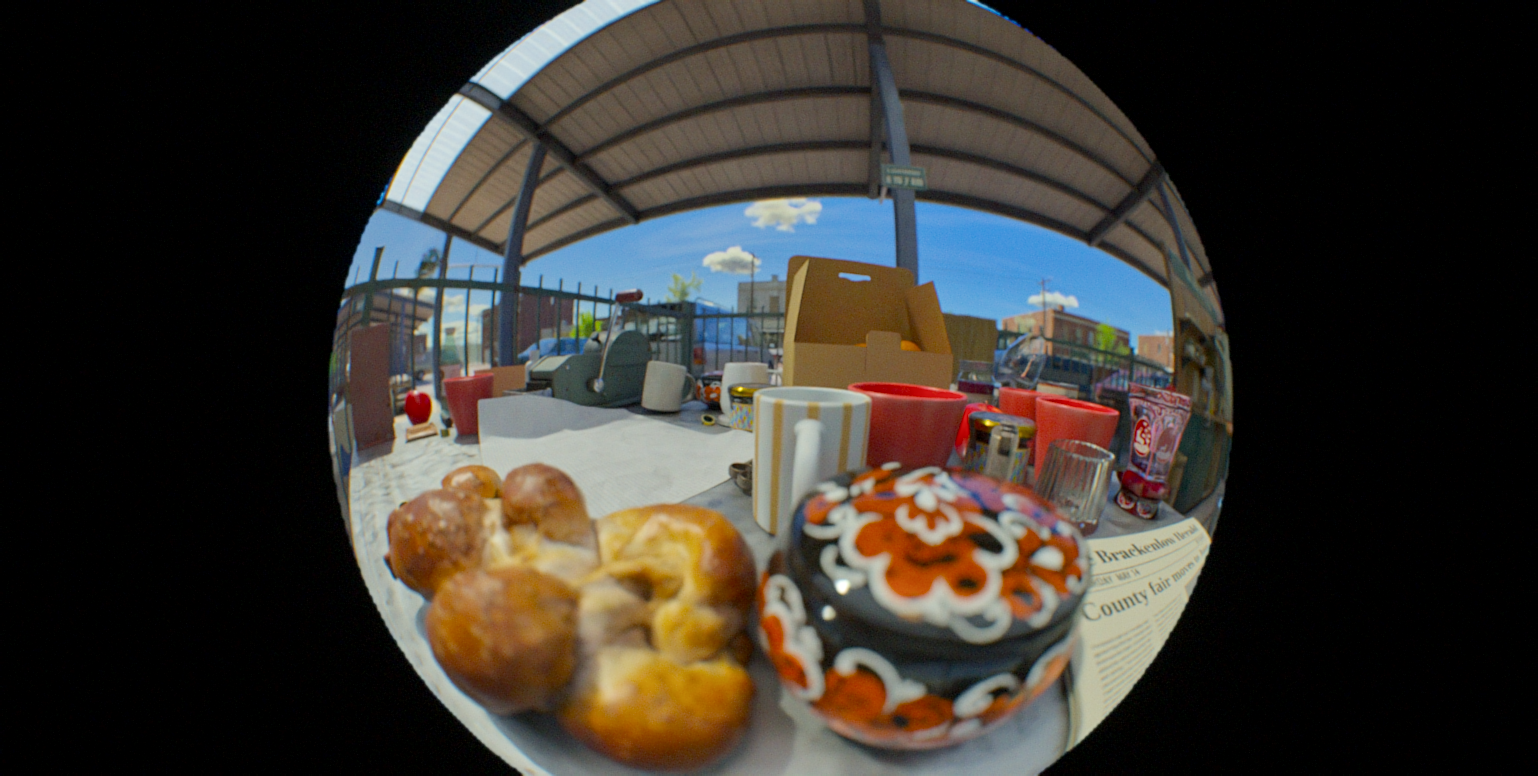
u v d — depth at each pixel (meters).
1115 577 0.081
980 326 1.906
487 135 1.737
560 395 0.430
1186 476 0.628
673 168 4.122
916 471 0.112
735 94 2.635
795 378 0.370
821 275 0.466
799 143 3.633
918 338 0.469
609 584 0.077
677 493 0.246
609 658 0.054
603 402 0.541
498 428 0.316
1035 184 3.050
